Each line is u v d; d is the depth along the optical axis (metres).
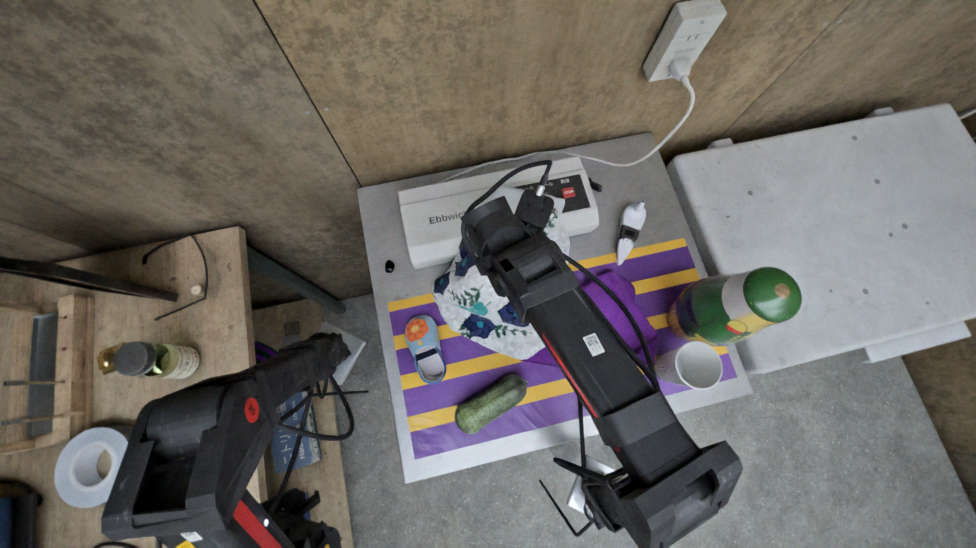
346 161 0.752
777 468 1.501
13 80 0.452
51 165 0.587
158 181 0.678
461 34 0.538
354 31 0.497
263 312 1.410
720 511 1.457
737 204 0.848
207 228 0.860
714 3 0.566
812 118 1.026
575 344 0.348
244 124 0.601
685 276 0.801
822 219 0.844
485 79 0.629
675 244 0.819
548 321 0.362
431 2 0.483
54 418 0.710
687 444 0.298
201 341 0.792
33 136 0.531
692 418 1.542
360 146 0.716
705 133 0.972
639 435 0.305
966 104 1.170
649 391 0.321
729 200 0.850
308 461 1.221
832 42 0.739
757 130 1.021
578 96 0.723
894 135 0.906
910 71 0.907
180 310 0.808
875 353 0.789
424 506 1.438
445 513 1.433
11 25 0.397
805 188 0.863
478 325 0.747
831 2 0.637
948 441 1.515
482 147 0.809
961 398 1.444
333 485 1.268
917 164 0.887
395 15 0.489
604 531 1.430
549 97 0.707
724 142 0.917
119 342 0.787
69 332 0.751
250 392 0.367
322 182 0.796
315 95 0.580
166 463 0.355
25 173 0.589
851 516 1.462
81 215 0.716
